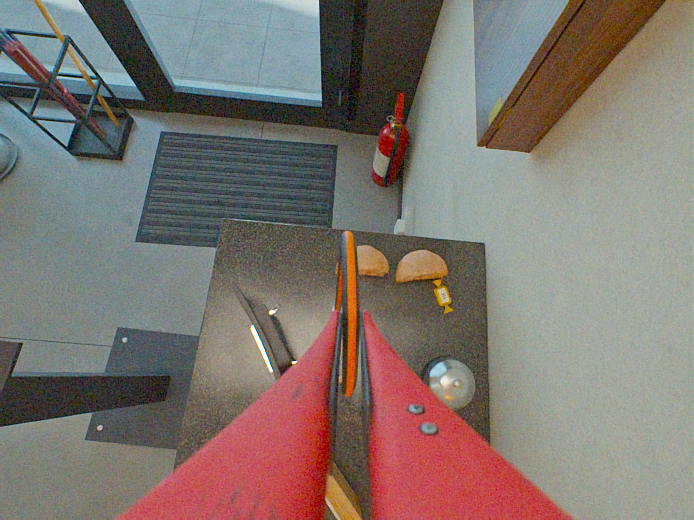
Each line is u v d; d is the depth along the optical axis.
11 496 1.414
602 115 0.404
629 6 0.338
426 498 0.063
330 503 0.470
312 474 0.071
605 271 0.378
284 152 1.910
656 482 0.299
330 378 0.110
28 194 1.765
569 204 0.448
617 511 0.335
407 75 1.582
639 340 0.328
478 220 0.747
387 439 0.080
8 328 1.587
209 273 1.709
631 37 0.367
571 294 0.429
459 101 0.960
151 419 1.507
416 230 1.370
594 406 0.376
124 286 1.668
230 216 1.791
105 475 1.453
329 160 1.911
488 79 0.528
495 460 0.073
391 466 0.072
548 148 0.508
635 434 0.323
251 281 0.648
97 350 1.583
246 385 0.599
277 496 0.063
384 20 1.347
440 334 0.642
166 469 1.472
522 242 0.557
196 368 0.601
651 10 0.340
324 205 1.837
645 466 0.310
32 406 0.843
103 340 1.597
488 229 0.692
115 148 1.849
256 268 0.656
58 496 1.423
